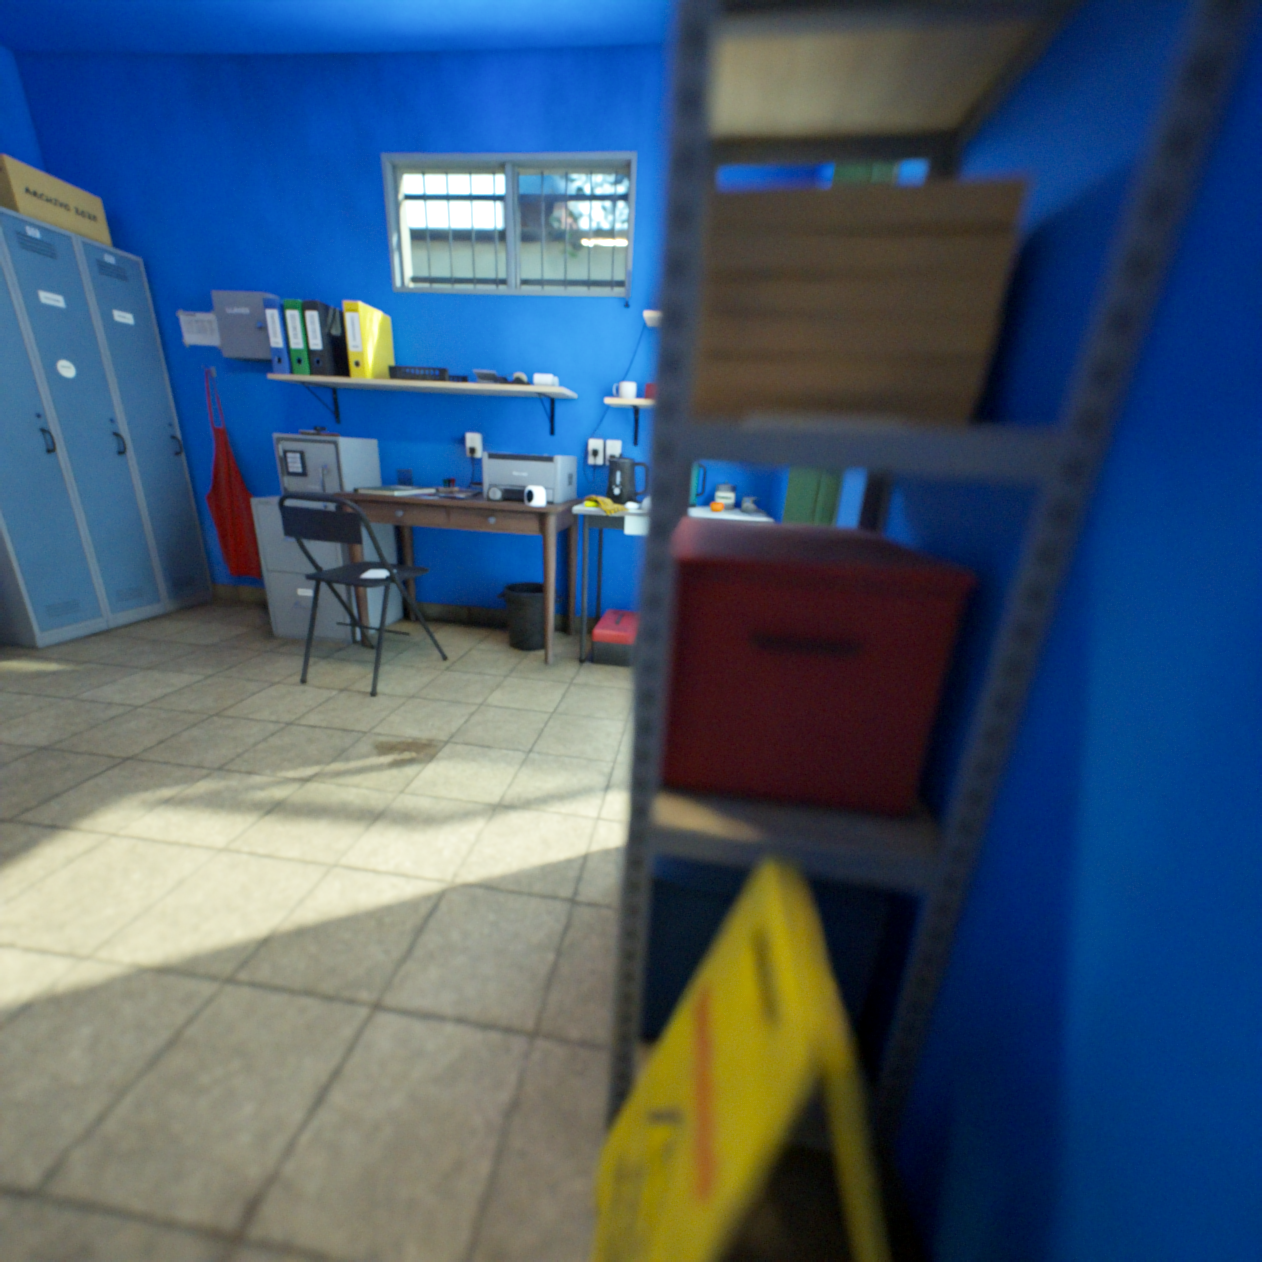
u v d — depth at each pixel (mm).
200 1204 746
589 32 2226
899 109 798
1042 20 641
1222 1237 333
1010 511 604
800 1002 404
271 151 2589
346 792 1591
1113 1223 406
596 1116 853
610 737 1969
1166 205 419
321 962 1077
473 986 1042
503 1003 1014
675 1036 649
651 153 2374
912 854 630
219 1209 742
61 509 2534
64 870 1278
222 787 1590
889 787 670
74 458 2568
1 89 2596
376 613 2928
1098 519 472
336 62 2446
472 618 3159
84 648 2529
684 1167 504
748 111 815
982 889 593
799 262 611
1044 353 573
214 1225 727
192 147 2634
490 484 2510
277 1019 972
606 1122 827
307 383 2699
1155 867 389
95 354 2620
